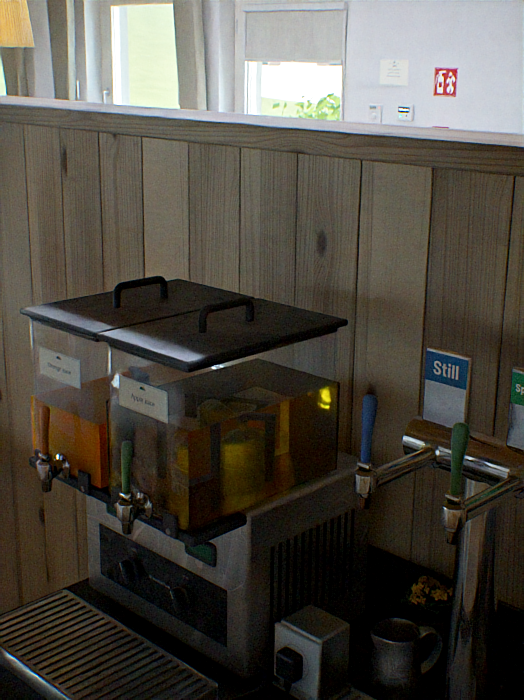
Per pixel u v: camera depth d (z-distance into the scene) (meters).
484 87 5.341
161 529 1.361
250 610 1.431
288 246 1.711
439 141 1.434
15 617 1.589
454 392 1.274
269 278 1.758
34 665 1.469
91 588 1.733
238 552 1.414
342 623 1.441
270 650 1.482
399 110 5.713
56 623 1.570
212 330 1.392
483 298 1.461
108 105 2.165
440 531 1.600
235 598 1.439
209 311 1.378
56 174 2.143
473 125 5.430
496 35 5.236
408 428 1.315
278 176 1.697
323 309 1.683
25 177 2.228
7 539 2.606
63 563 2.432
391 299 1.579
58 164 2.131
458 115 5.483
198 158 1.826
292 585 1.488
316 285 1.684
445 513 1.109
